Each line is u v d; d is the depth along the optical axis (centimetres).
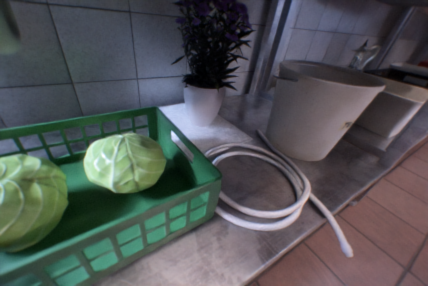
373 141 68.0
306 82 45.0
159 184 42.4
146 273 29.3
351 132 72.0
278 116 55.7
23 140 51.5
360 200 74.0
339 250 56.6
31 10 47.0
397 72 120.5
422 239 62.6
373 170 57.2
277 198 44.3
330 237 59.8
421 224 67.7
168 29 65.7
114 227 23.0
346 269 52.4
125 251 30.4
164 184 42.6
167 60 71.4
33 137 53.0
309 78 43.9
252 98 96.0
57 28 51.1
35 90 55.9
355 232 62.2
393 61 191.1
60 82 58.0
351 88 41.2
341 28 116.5
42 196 27.5
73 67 57.6
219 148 56.4
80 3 50.8
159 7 60.7
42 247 29.6
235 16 45.1
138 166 33.0
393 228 65.0
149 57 67.5
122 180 32.2
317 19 101.2
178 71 76.1
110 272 27.9
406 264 55.3
